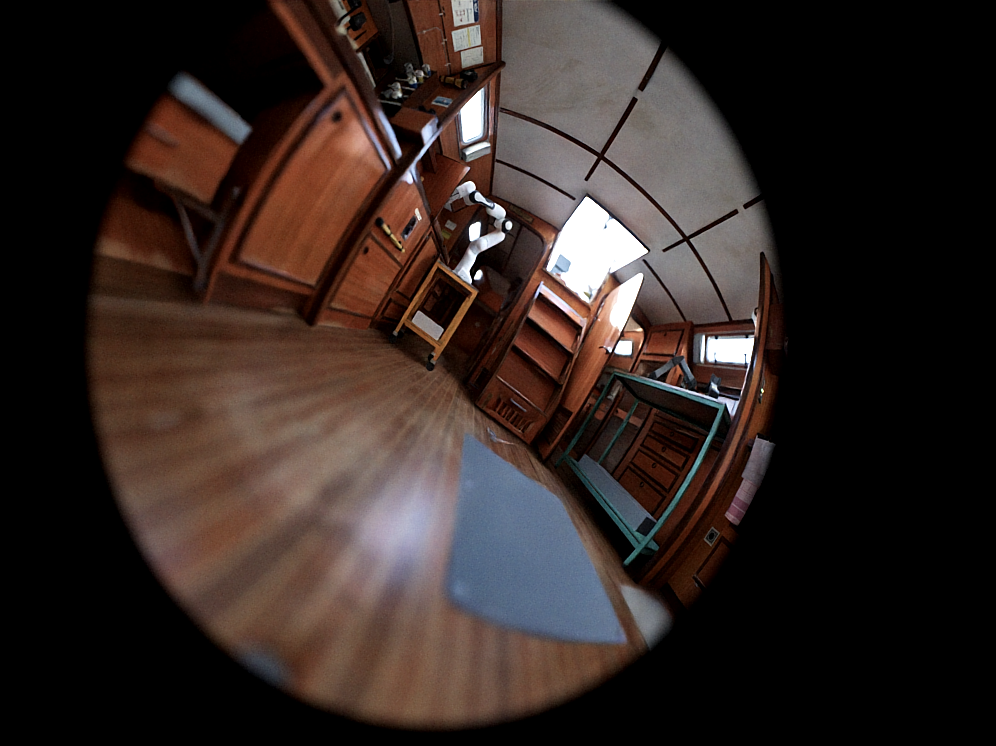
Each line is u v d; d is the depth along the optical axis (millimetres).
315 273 838
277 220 545
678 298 1294
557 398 1662
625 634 187
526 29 508
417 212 1247
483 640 200
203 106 177
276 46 236
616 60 394
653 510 831
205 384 302
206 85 257
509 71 827
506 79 894
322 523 282
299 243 678
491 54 729
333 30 246
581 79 631
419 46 621
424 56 685
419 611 224
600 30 297
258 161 421
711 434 487
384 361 1251
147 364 194
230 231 430
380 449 571
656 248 1221
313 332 911
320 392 602
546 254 2148
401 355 1620
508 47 666
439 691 99
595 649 165
